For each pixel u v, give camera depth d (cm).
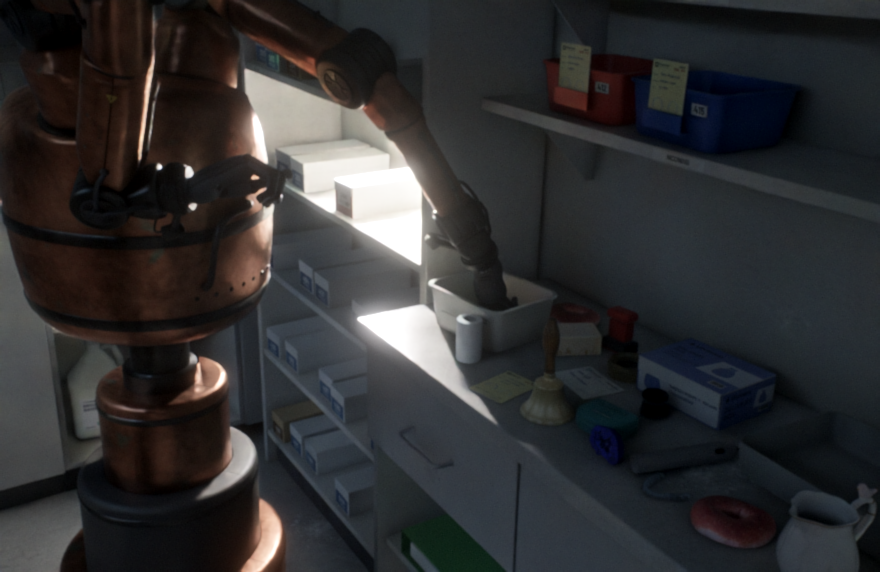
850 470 131.8
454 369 158.3
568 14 166.0
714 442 132.4
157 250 138.6
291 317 282.8
